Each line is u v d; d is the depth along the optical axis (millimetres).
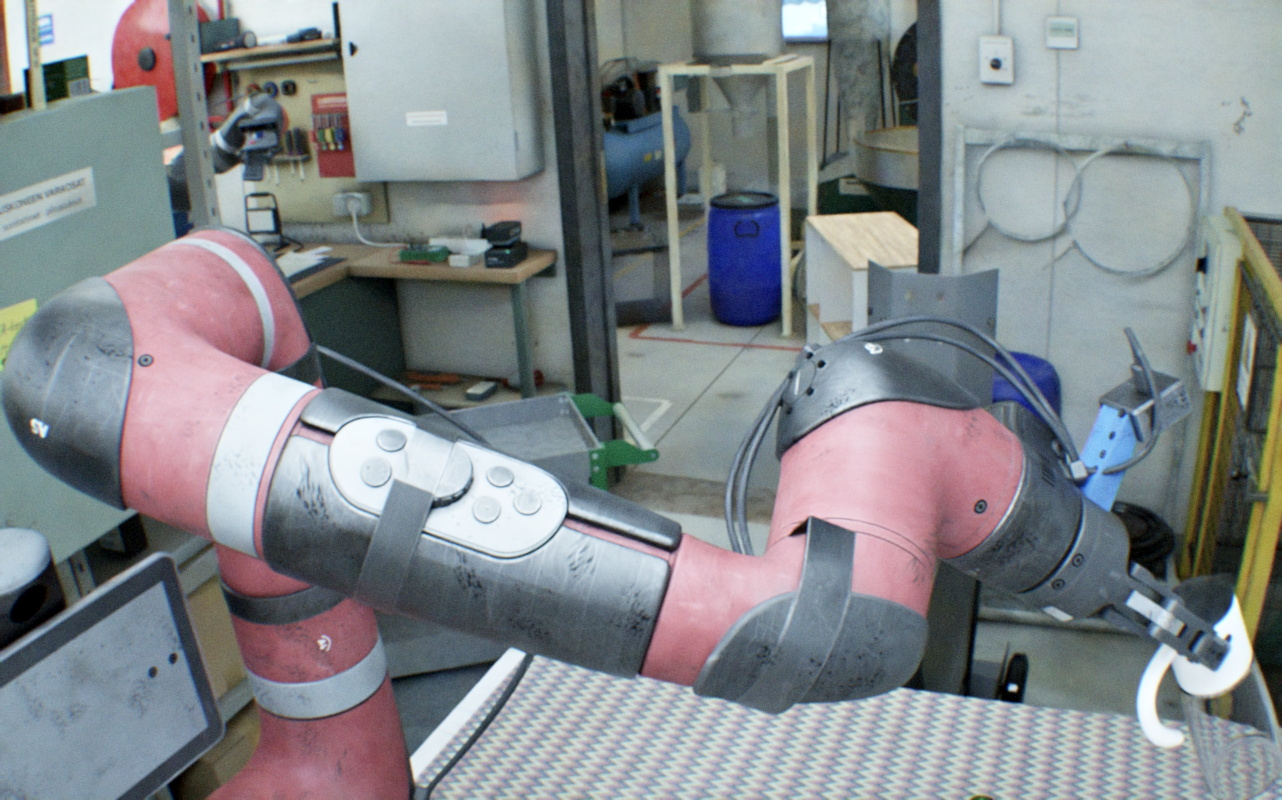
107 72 3993
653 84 8062
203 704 721
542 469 496
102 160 1235
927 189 2977
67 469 477
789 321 5236
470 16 3113
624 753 1305
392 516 457
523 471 484
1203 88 2591
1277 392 1760
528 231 3513
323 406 483
